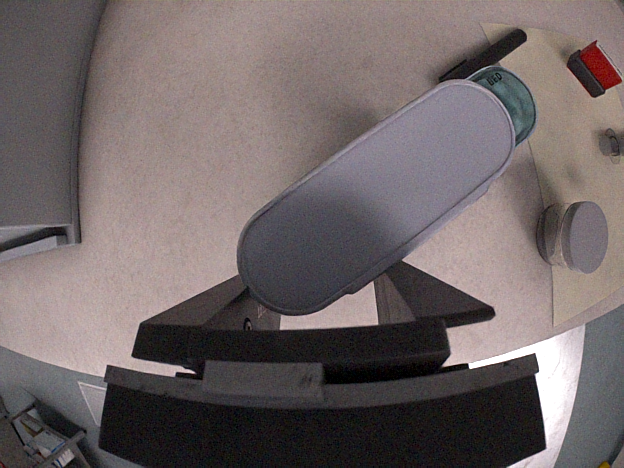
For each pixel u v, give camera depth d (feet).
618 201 0.651
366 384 0.173
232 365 0.173
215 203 0.761
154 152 0.769
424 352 0.166
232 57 0.738
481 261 0.714
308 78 0.726
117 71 0.770
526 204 0.695
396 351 0.169
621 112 0.621
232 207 0.758
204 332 0.191
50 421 4.555
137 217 0.783
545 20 0.637
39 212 0.613
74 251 0.813
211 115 0.750
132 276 0.794
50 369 4.339
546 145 0.675
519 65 0.666
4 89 0.387
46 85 0.578
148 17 0.752
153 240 0.781
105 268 0.803
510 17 0.655
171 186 0.769
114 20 0.764
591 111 0.644
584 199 0.670
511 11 0.652
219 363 0.175
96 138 0.786
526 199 0.694
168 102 0.759
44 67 0.543
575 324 0.692
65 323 0.838
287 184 0.744
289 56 0.726
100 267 0.804
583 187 0.668
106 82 0.775
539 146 0.678
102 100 0.779
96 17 0.738
